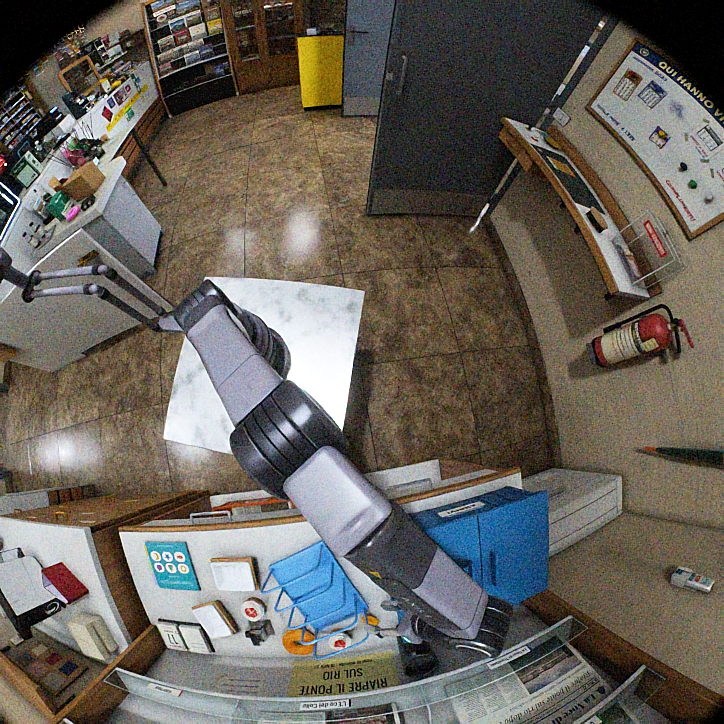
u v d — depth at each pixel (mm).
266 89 1836
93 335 1175
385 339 1521
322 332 786
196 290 386
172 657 518
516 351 1571
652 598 351
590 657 303
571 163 701
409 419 1482
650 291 622
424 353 1527
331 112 1778
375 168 1181
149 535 610
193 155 1632
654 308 585
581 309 1073
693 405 516
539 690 274
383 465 1448
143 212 1190
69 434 1321
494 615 196
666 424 664
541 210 1090
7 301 498
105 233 938
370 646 616
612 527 830
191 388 745
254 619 558
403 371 1508
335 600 612
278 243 1551
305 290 797
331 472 191
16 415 1265
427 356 1529
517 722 222
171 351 1439
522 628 525
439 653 537
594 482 985
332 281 1541
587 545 806
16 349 838
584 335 1099
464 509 596
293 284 797
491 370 1544
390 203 1495
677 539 480
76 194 674
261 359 252
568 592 603
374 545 171
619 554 637
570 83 370
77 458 1311
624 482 917
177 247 1513
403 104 747
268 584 622
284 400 199
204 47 889
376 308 1538
